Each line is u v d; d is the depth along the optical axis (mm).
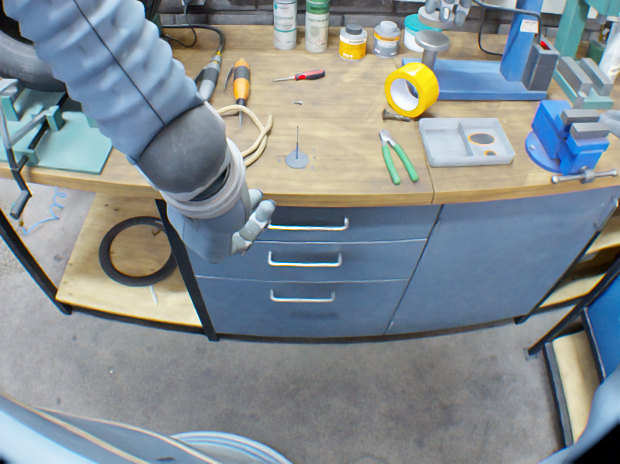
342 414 1072
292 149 885
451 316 1159
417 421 1020
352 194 783
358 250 920
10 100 881
